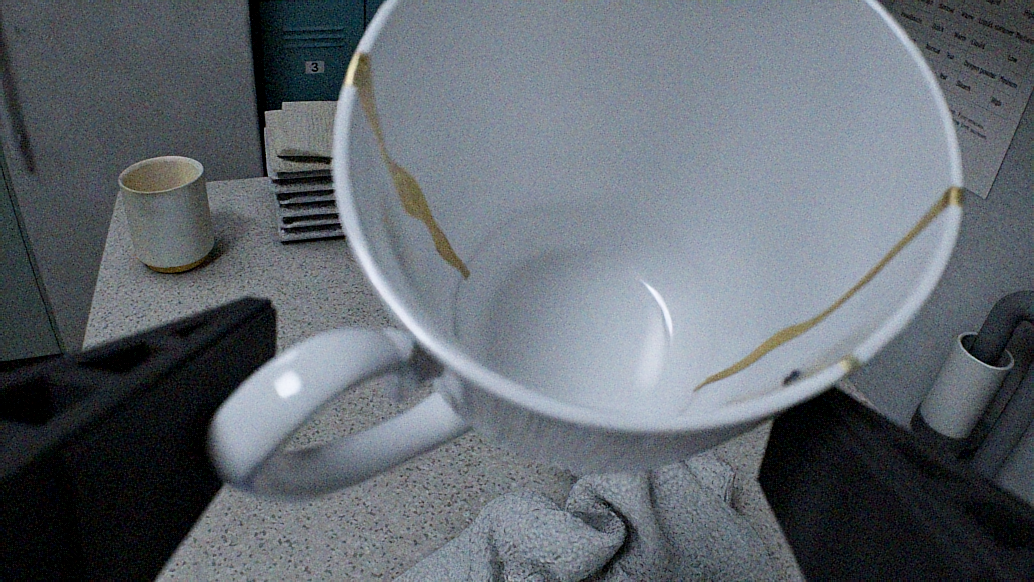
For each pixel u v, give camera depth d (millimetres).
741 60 124
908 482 67
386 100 96
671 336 167
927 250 85
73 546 54
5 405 59
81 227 1483
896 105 100
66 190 1425
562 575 400
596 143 153
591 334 166
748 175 139
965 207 549
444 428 128
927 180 93
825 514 82
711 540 412
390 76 96
